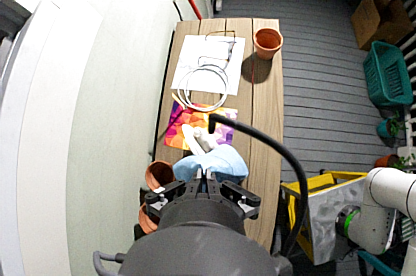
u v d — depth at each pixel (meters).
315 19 1.364
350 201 0.638
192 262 0.063
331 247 0.630
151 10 0.528
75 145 0.323
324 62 1.316
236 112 0.608
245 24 0.639
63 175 0.277
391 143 1.126
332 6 1.339
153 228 0.537
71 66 0.270
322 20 1.349
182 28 0.689
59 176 0.268
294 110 1.333
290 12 1.420
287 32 1.404
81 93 0.325
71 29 0.247
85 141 0.350
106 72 0.388
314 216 0.665
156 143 0.706
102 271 0.066
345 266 1.096
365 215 0.457
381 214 0.405
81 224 0.333
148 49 0.568
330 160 1.238
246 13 1.498
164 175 0.625
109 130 0.432
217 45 0.649
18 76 0.161
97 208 0.386
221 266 0.063
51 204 0.247
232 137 0.603
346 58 1.277
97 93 0.370
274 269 0.079
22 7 0.142
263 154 0.578
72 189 0.316
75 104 0.296
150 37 0.566
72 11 0.235
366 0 0.952
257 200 0.178
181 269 0.060
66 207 0.292
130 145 0.535
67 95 0.273
